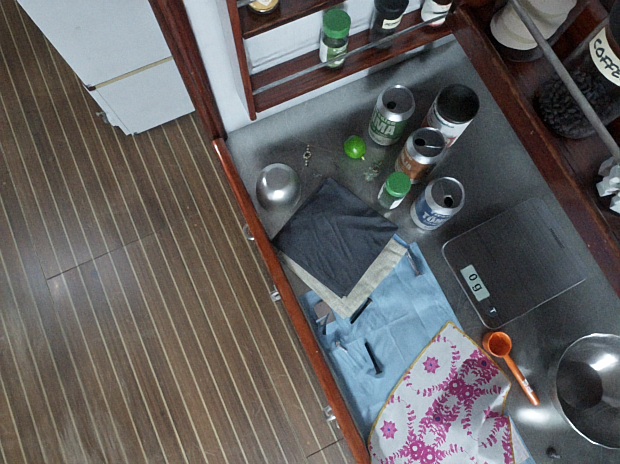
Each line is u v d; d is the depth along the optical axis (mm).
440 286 762
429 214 707
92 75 1418
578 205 493
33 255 1687
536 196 806
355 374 723
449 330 742
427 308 751
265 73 686
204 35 564
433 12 678
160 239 1716
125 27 1304
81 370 1595
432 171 811
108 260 1691
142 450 1539
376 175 796
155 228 1725
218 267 1696
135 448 1539
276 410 1582
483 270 752
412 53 854
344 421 669
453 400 704
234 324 1648
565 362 732
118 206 1742
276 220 781
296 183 742
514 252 761
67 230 1714
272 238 773
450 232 785
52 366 1595
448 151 822
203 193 1765
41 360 1599
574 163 517
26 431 1542
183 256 1703
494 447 677
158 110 1738
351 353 730
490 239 765
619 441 656
